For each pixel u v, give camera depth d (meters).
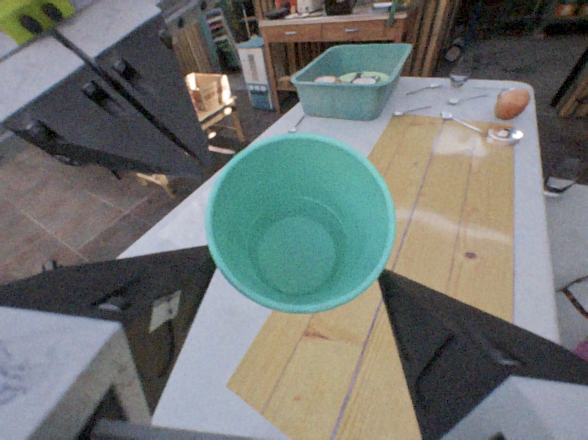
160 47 0.118
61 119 0.102
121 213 1.791
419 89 0.861
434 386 0.065
